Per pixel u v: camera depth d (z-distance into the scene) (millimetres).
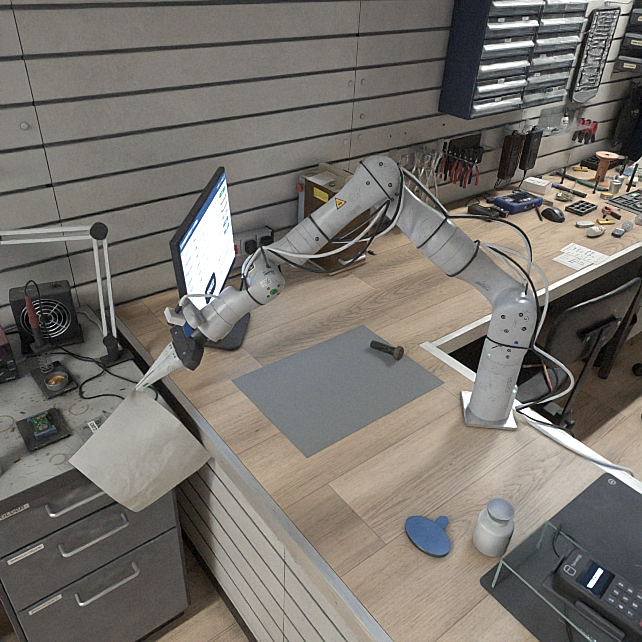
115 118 1505
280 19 1661
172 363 1240
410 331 1722
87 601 1374
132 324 1691
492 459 1311
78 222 1571
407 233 1254
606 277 3003
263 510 1195
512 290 1270
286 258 1206
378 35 1900
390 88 2037
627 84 3030
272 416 1394
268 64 1703
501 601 1028
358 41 1862
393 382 1520
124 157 1566
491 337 1285
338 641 1187
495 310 1253
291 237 1203
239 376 1515
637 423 2638
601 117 3023
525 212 2519
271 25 1652
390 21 1903
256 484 1223
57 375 1396
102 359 1475
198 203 1442
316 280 1950
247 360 1573
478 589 1048
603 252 2222
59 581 1334
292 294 1869
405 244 2208
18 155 1405
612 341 2788
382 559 1089
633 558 1112
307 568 1104
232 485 1411
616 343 2775
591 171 3011
